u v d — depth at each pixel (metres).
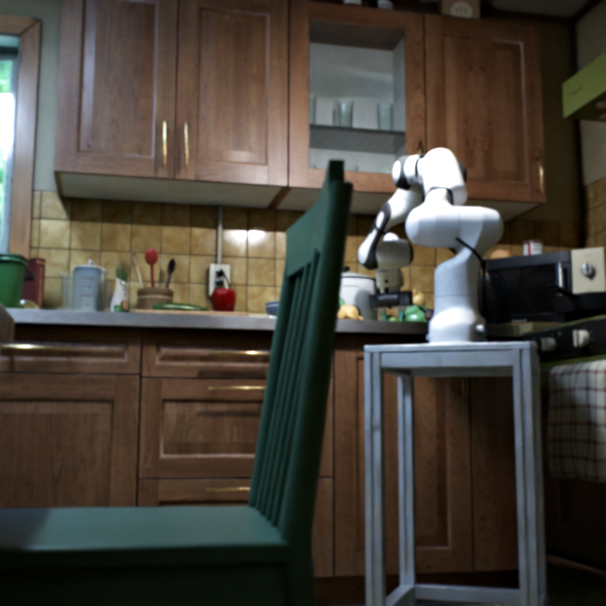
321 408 0.923
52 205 3.193
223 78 3.060
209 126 3.024
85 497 2.521
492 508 2.790
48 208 3.188
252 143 3.050
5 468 2.484
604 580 2.251
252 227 3.350
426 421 2.784
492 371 2.380
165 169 2.966
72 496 2.513
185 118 3.008
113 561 0.861
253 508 1.251
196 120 3.016
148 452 2.577
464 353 2.019
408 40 3.242
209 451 2.624
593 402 2.188
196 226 3.300
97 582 0.869
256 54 3.101
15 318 2.509
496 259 3.147
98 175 2.933
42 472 2.504
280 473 1.039
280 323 1.307
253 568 0.894
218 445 2.629
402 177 2.505
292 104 3.103
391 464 2.738
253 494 1.265
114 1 3.019
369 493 2.039
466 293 2.208
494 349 1.998
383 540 2.037
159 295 3.060
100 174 2.921
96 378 2.574
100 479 2.540
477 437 2.813
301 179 3.070
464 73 3.275
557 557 2.422
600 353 2.304
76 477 2.523
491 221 2.244
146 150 2.967
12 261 2.609
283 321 1.307
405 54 3.235
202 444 2.618
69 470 2.522
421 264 3.483
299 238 1.256
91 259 3.196
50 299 3.143
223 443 2.632
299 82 3.121
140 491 2.556
